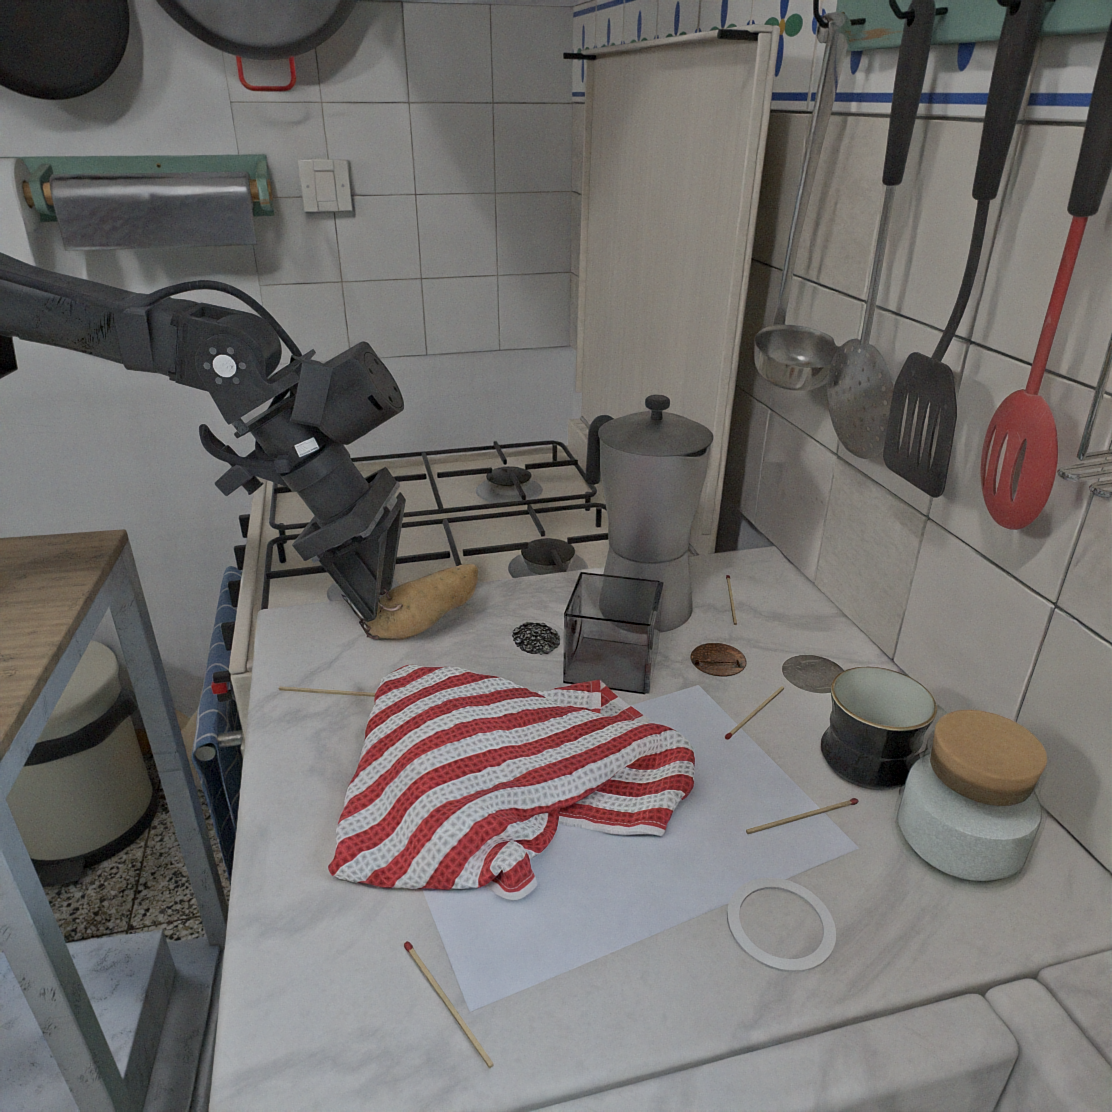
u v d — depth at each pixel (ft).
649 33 3.930
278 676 2.575
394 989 1.679
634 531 2.642
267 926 1.804
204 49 4.648
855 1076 1.536
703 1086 1.519
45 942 2.539
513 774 2.060
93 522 5.707
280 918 1.822
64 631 2.855
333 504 2.436
